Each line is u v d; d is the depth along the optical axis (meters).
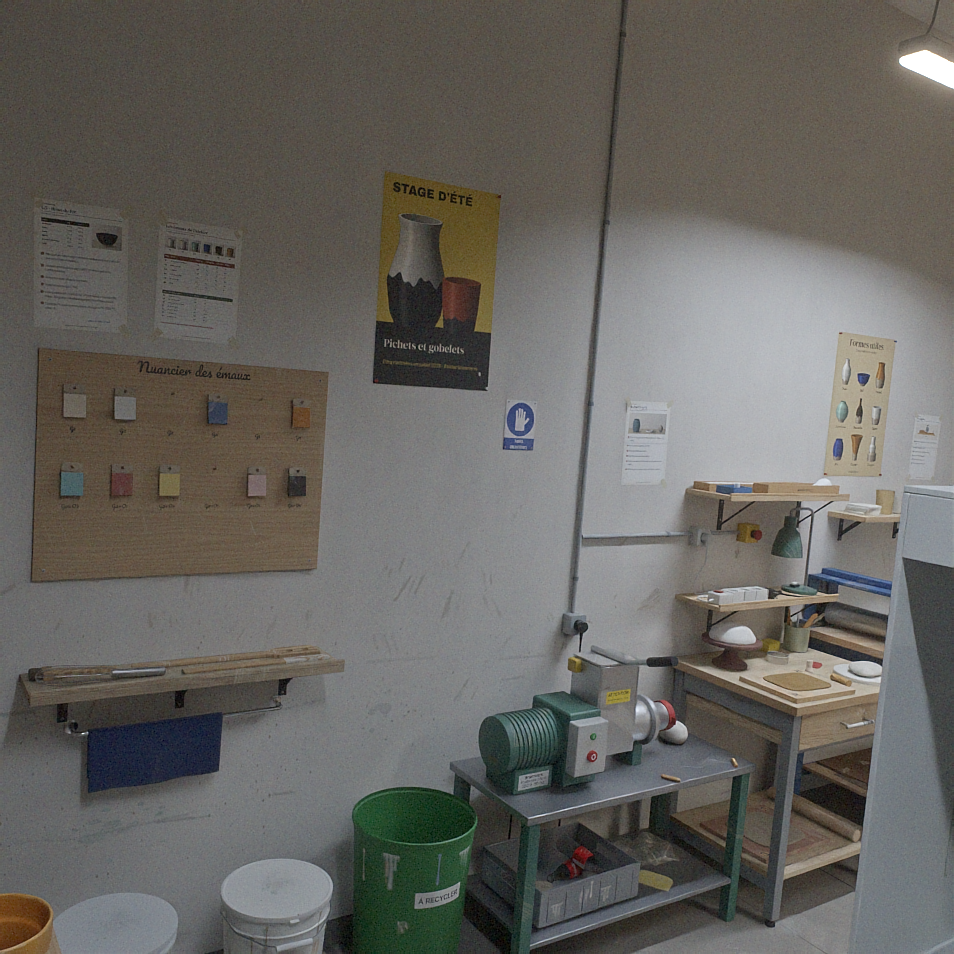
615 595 3.270
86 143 2.169
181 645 2.438
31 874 2.300
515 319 2.894
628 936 2.965
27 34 2.077
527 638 3.075
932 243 4.054
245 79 2.352
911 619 1.294
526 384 2.948
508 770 2.669
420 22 2.597
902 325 4.006
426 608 2.843
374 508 2.702
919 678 1.323
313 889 2.384
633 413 3.211
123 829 2.412
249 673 2.349
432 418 2.773
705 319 3.349
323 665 2.461
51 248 2.155
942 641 1.345
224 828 2.566
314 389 2.543
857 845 3.333
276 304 2.467
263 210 2.418
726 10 3.224
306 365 2.534
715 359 3.402
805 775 4.014
